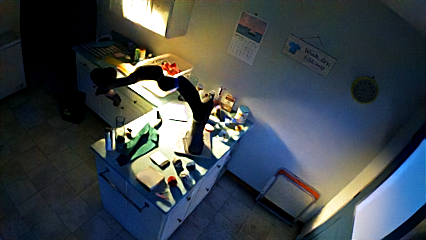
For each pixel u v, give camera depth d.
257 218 2.601
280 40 1.833
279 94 2.073
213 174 2.098
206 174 1.790
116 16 2.713
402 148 1.403
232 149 2.449
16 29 2.706
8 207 1.789
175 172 1.631
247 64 2.106
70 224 1.942
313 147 2.124
